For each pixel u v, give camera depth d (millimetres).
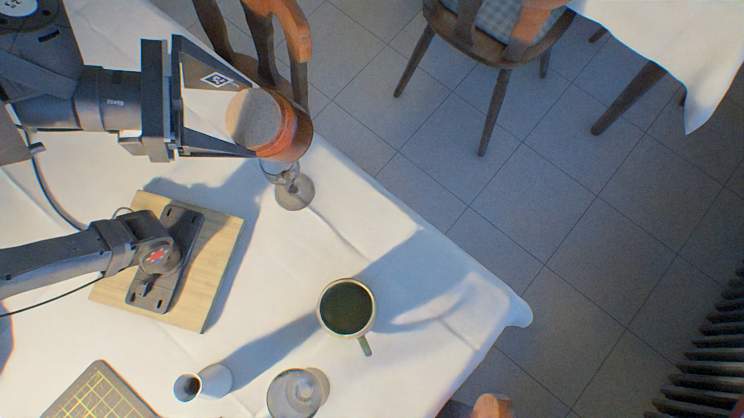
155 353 786
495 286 816
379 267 826
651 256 1594
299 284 818
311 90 1776
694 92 1154
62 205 859
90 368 777
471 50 1296
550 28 1299
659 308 1545
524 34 1153
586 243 1607
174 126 461
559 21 1321
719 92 1103
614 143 1712
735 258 1592
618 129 1728
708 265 1585
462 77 1791
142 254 679
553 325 1531
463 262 828
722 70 1073
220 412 760
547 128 1730
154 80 424
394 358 782
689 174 1678
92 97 407
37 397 766
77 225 848
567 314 1541
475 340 791
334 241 839
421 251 834
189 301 794
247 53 1823
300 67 1015
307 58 948
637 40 1190
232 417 757
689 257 1593
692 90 1163
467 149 1707
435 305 807
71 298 812
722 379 1130
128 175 875
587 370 1491
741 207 1642
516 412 1457
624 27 1189
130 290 789
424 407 761
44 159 885
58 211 851
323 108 1755
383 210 855
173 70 428
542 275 1577
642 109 1751
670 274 1577
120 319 801
